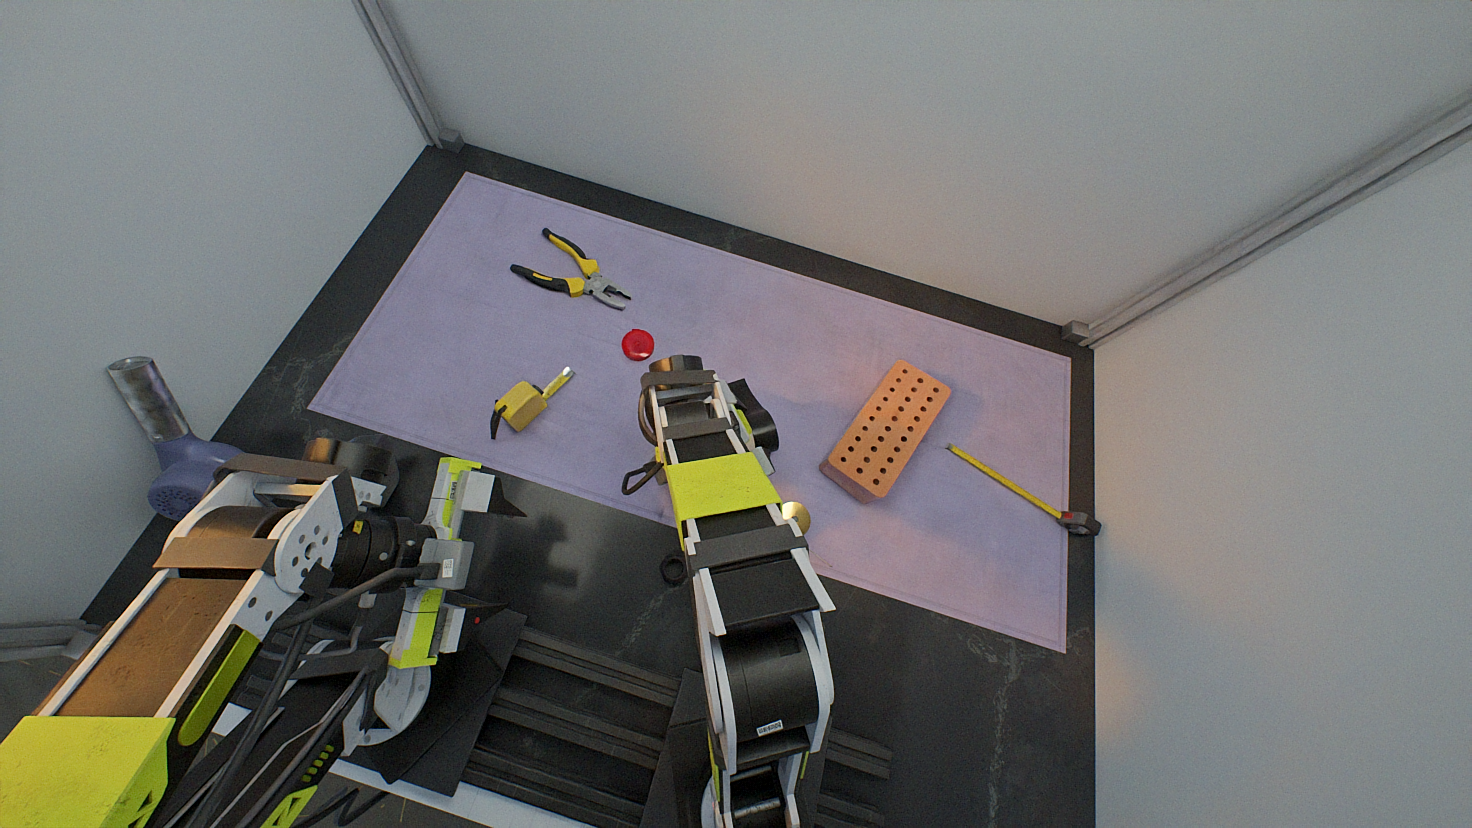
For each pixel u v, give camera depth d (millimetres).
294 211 700
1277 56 478
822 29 573
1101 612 700
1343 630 450
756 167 775
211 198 594
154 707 259
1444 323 447
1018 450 792
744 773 435
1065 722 654
